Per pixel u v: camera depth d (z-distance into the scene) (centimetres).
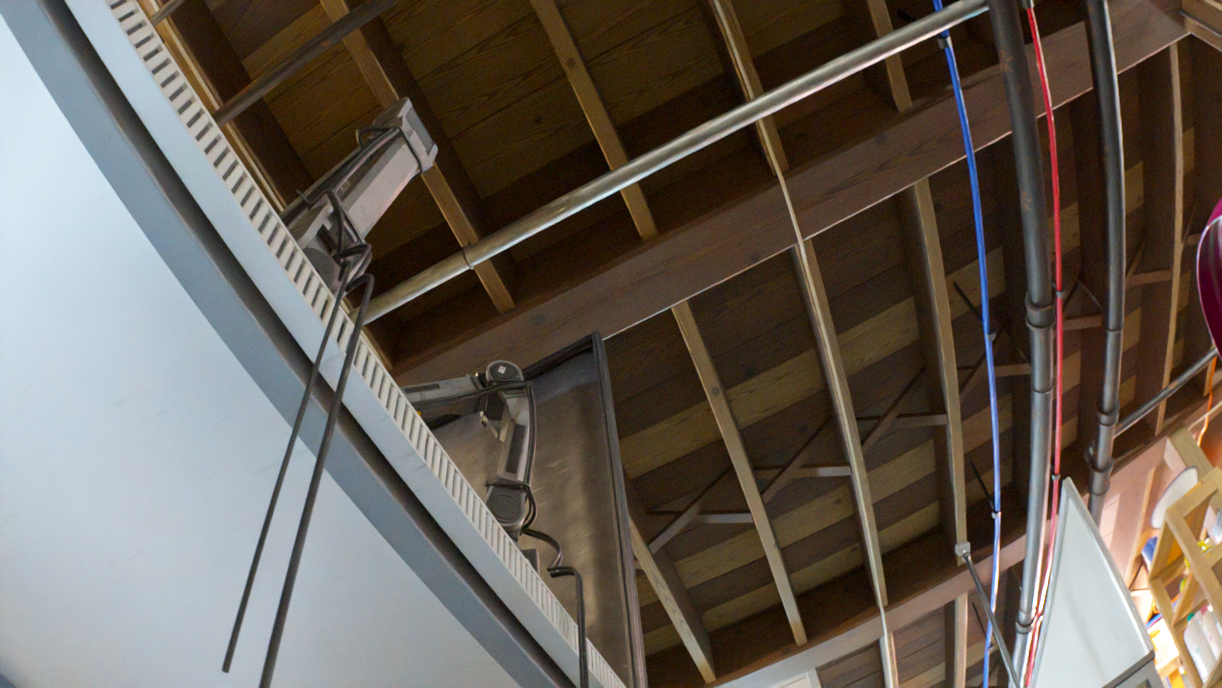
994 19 142.9
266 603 85.9
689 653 323.8
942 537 284.1
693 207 199.1
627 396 256.5
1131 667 117.5
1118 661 139.1
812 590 309.4
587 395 179.5
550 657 87.7
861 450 235.5
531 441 111.4
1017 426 251.4
